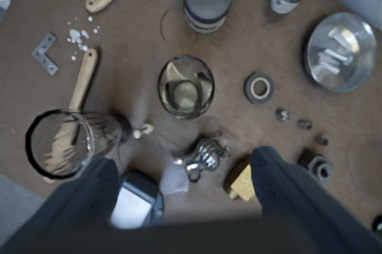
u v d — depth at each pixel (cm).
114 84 43.2
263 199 10.5
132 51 43.0
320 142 43.1
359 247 5.2
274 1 41.4
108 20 42.5
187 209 45.1
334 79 43.7
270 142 45.1
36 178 43.5
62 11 42.0
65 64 42.6
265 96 42.6
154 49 43.1
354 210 46.7
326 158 40.6
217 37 43.5
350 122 45.6
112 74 43.0
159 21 42.9
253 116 44.7
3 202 130.2
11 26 41.8
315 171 40.0
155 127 43.9
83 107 43.1
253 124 44.8
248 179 39.6
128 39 42.8
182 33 43.2
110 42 42.7
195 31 43.3
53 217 6.9
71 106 39.5
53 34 42.2
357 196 46.5
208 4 36.1
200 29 41.1
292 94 44.8
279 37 44.0
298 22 44.0
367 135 45.9
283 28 44.0
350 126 45.6
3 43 41.9
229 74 44.0
